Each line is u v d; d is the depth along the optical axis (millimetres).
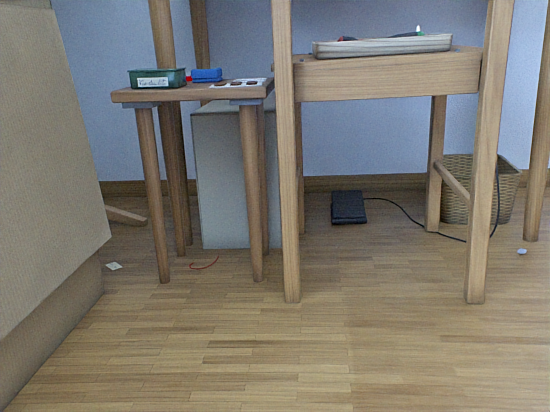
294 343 915
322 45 984
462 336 916
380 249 1296
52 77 931
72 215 948
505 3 847
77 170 981
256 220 1104
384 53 988
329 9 1619
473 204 958
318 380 816
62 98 956
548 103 1194
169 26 1215
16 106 817
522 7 1580
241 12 1642
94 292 1094
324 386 802
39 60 897
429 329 941
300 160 1345
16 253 780
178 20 1665
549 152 1233
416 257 1240
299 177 1360
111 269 1260
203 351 907
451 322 961
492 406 750
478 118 922
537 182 1252
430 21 1608
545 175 1249
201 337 949
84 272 1051
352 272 1177
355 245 1328
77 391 826
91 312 1063
